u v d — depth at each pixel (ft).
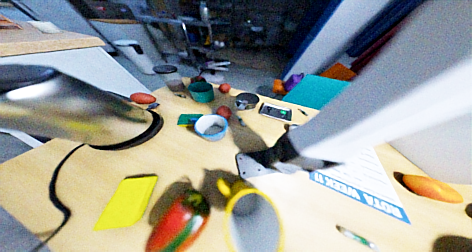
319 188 0.702
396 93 0.213
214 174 0.709
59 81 0.409
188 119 0.967
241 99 1.110
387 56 0.242
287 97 2.426
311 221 0.580
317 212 0.610
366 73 0.278
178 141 0.865
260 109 1.269
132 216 0.492
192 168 0.725
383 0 2.431
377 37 2.348
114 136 0.641
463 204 0.705
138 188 0.571
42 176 0.623
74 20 5.461
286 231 0.544
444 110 0.198
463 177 0.713
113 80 1.810
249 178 0.710
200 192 0.631
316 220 0.584
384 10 2.437
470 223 0.634
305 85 2.044
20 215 0.507
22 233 0.489
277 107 1.311
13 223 0.510
